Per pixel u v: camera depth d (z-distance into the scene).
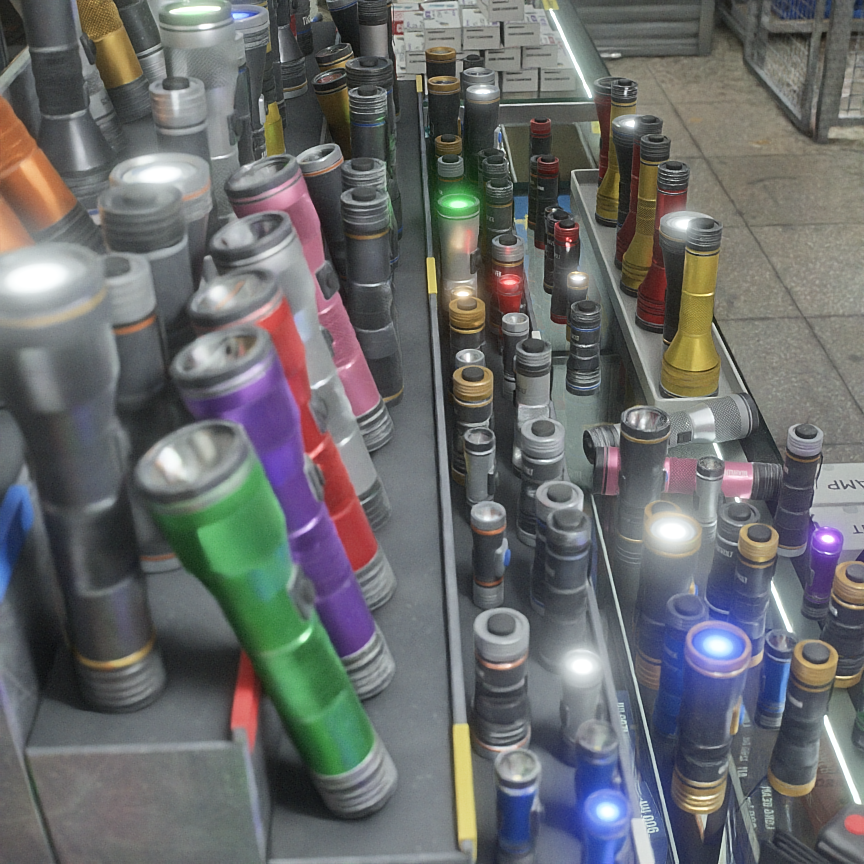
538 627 0.676
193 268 0.576
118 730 0.440
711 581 0.769
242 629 0.430
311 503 0.491
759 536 0.692
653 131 1.126
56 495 0.396
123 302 0.453
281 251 0.550
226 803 0.449
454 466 0.791
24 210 0.589
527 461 0.710
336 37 1.215
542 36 1.882
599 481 0.873
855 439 2.684
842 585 0.688
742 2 5.659
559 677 0.643
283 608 0.427
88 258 0.375
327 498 0.549
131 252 0.502
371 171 0.721
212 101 0.659
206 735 0.437
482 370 0.761
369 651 0.527
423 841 0.476
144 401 0.477
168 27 0.637
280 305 0.505
